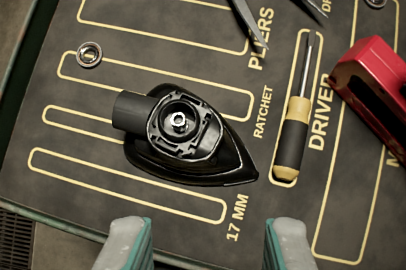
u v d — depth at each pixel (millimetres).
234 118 465
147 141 431
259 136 457
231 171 434
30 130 497
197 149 389
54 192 476
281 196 440
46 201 475
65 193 474
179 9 504
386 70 360
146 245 135
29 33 483
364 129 441
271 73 471
